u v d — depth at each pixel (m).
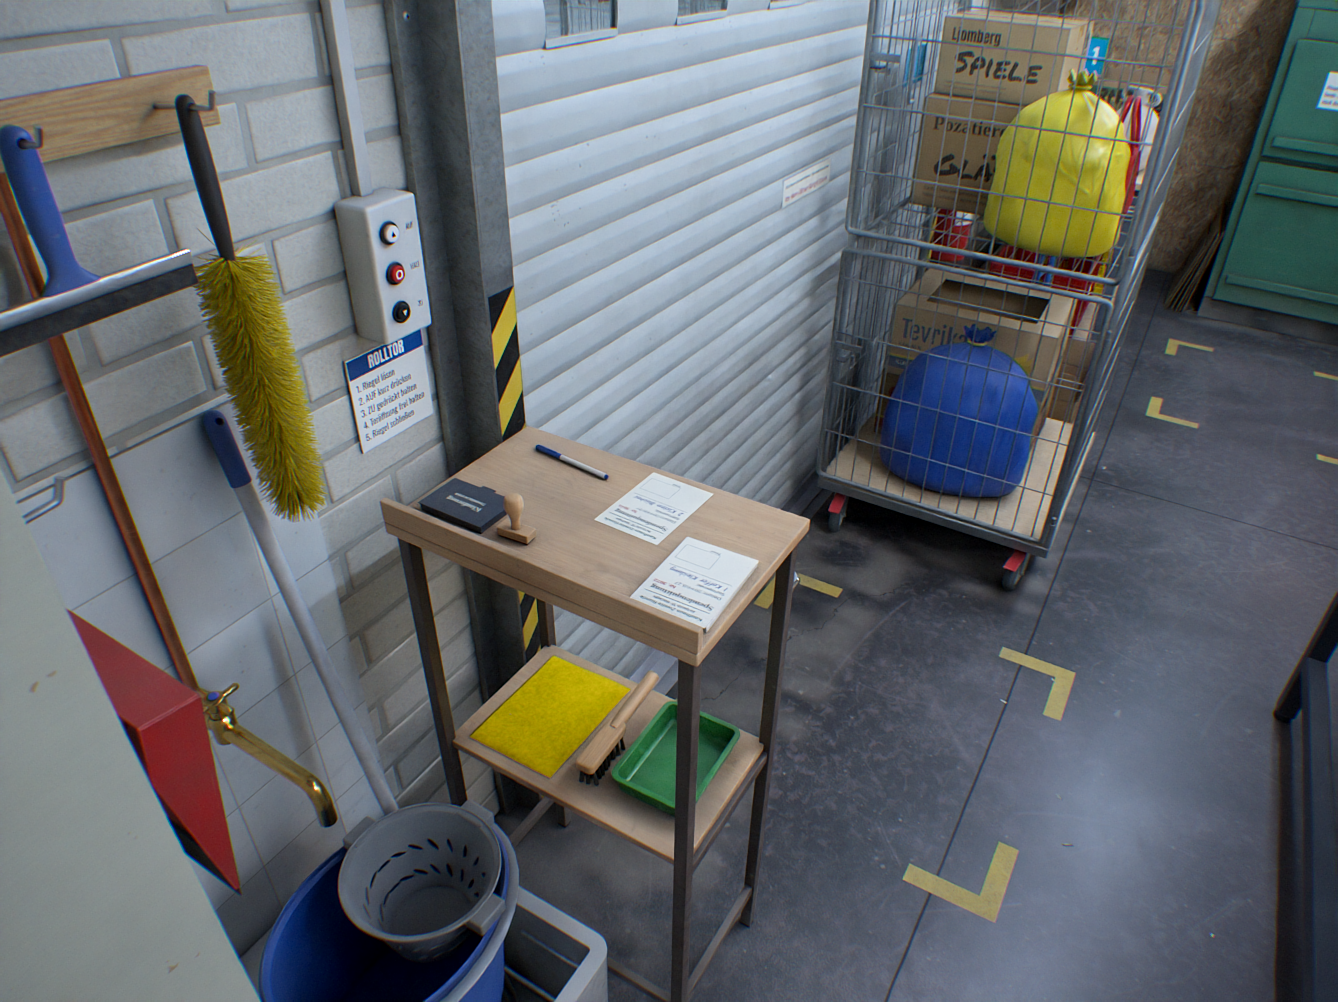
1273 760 2.174
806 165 2.299
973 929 1.809
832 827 2.011
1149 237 2.528
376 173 1.202
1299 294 4.239
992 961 1.752
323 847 1.518
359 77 1.135
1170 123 1.921
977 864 1.934
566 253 1.529
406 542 1.257
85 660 0.440
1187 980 1.716
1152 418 3.636
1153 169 1.982
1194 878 1.904
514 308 1.408
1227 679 2.406
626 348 1.790
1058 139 2.128
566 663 1.651
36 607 0.410
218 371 1.085
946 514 2.662
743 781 1.460
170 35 0.913
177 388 1.046
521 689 1.596
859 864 1.933
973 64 2.428
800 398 2.775
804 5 2.019
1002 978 1.723
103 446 0.965
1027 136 2.200
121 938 0.507
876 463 2.923
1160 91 3.777
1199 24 1.809
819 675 2.406
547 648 1.687
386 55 1.157
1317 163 3.970
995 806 2.061
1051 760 2.174
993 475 2.672
